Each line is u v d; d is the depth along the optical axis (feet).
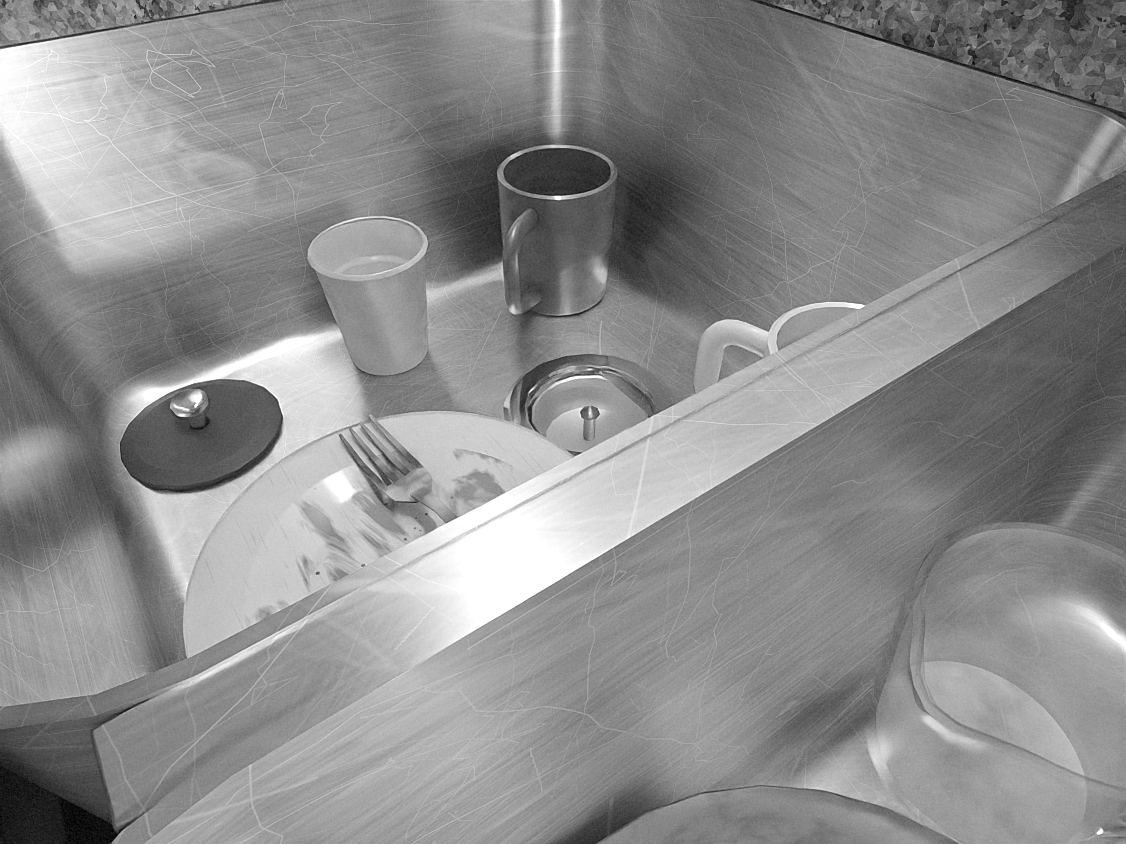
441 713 0.460
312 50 1.431
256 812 0.403
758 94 1.389
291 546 1.203
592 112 1.775
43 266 1.350
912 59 1.136
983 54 1.056
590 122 1.791
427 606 0.449
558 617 0.481
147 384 1.573
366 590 0.457
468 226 1.843
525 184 1.781
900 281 1.287
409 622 0.441
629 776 0.721
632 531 0.483
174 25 1.287
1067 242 0.739
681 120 1.572
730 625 0.665
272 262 1.604
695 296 1.735
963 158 1.127
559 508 0.502
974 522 0.973
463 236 1.849
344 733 0.413
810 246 1.415
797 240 1.435
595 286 1.767
